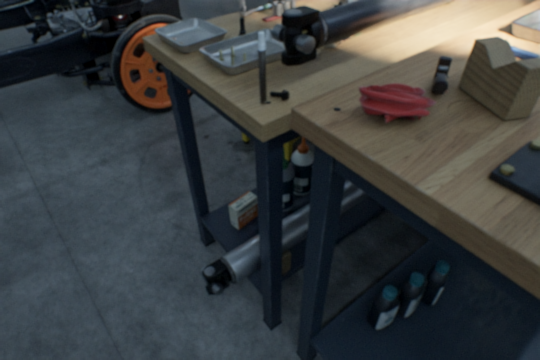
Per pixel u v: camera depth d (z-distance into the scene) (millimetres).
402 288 993
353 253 1443
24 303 1320
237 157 1932
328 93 600
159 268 1418
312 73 769
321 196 659
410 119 531
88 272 1414
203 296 1321
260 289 1135
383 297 949
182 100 1059
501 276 421
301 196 1441
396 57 818
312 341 1007
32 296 1341
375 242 1481
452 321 1036
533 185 404
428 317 1047
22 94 2558
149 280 1379
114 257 1465
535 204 399
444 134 504
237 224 1305
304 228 1140
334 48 866
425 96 584
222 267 1016
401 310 1029
